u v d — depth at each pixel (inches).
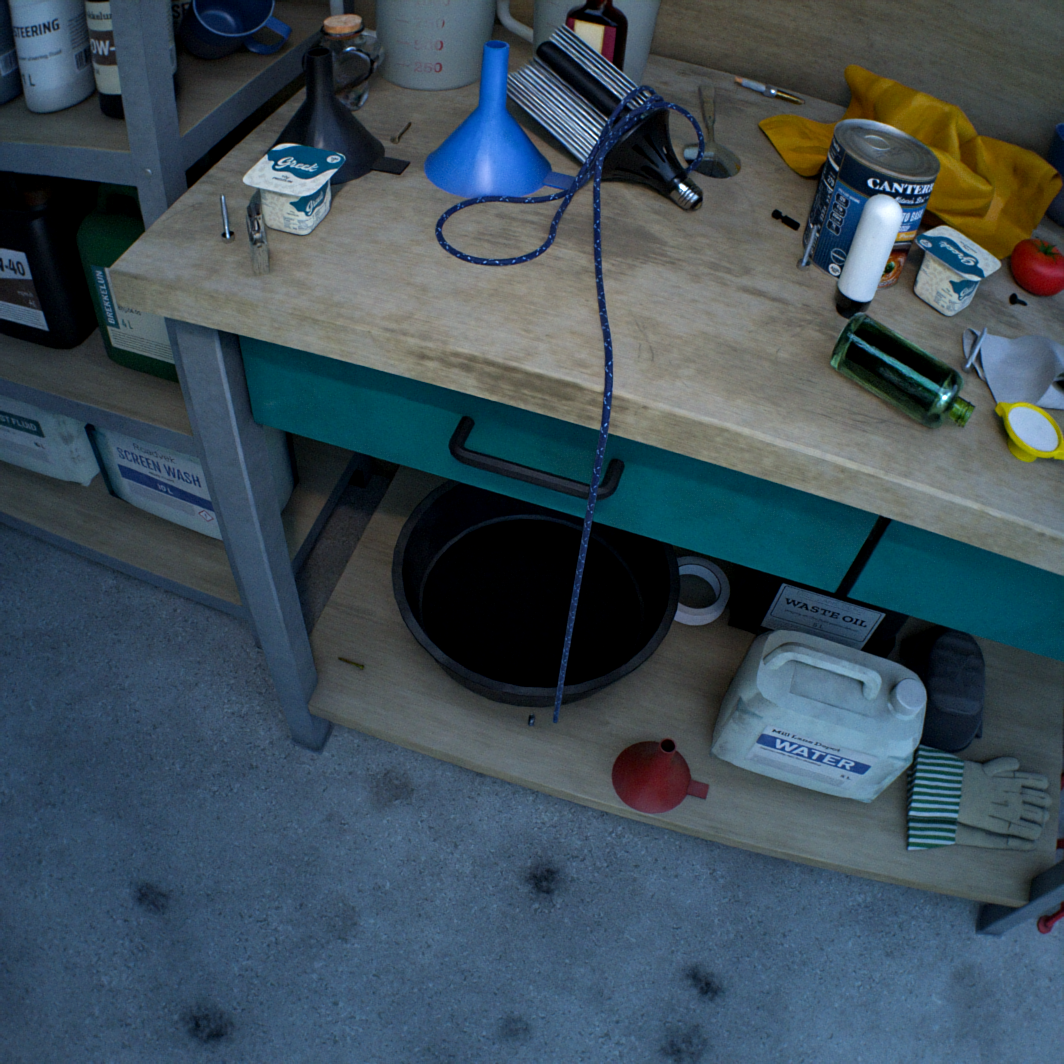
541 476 27.77
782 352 25.09
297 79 43.31
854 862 45.29
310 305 24.86
